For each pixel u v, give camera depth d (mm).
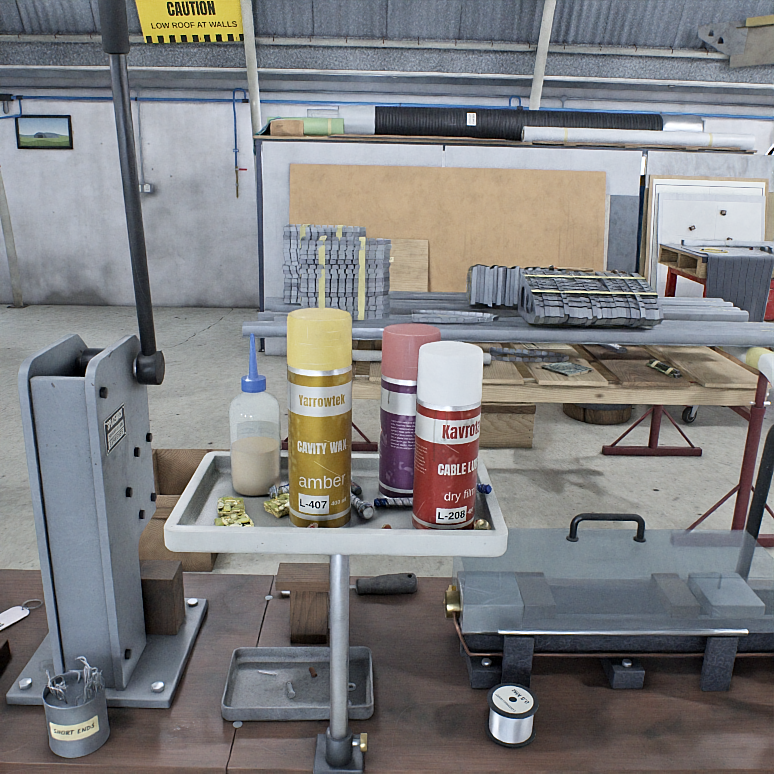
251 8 6023
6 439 3956
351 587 1277
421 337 799
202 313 7256
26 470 3575
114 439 955
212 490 875
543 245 5512
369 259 2967
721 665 1043
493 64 6440
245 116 7030
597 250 5520
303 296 2869
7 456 3734
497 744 953
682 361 3261
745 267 4133
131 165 920
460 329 2844
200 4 6036
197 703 1012
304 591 1120
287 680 1057
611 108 7045
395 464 841
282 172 5477
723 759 931
